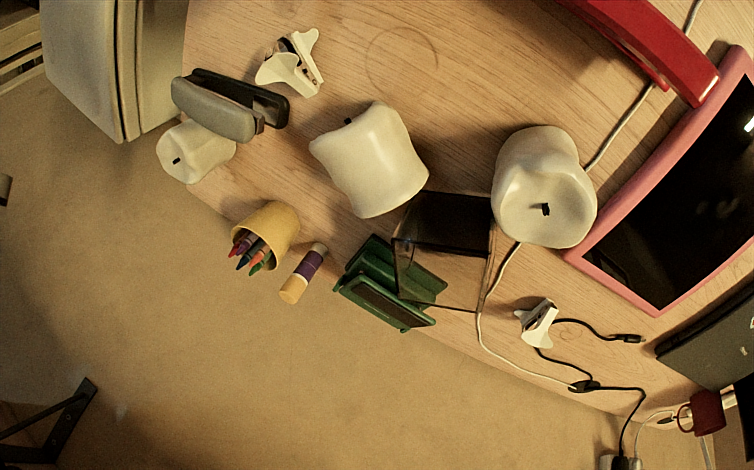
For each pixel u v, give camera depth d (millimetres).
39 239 226
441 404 396
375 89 227
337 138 189
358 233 342
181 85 221
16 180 224
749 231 155
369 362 397
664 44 95
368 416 343
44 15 162
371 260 326
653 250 215
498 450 374
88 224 293
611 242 227
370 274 333
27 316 168
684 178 165
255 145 303
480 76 196
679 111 151
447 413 390
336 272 407
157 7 222
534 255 286
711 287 225
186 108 230
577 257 250
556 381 434
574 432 446
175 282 332
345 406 340
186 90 219
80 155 336
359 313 442
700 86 94
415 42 193
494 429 398
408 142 216
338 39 206
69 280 236
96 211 312
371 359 401
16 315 154
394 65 210
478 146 233
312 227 361
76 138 345
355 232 343
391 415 357
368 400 359
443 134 236
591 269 253
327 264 401
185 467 200
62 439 123
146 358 254
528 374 446
